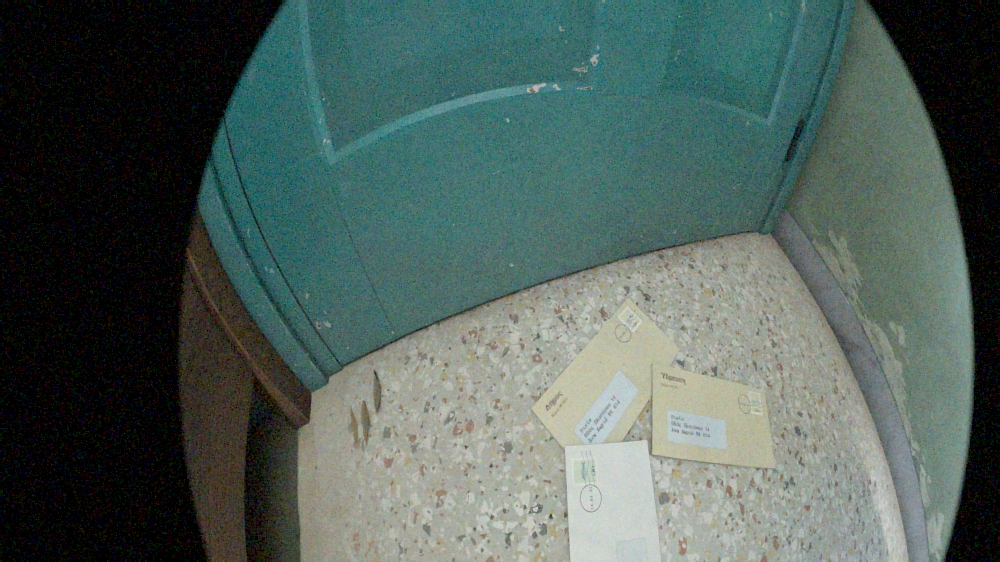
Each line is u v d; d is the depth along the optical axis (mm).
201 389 75
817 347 473
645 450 345
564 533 298
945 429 168
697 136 355
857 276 408
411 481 299
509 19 178
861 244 378
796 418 390
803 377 431
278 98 91
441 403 348
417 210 269
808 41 236
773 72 292
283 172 139
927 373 233
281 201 154
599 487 321
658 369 399
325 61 112
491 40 187
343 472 283
